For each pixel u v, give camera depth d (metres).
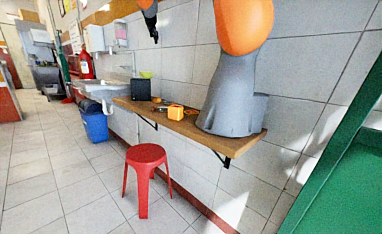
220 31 0.447
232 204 0.894
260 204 0.760
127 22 1.218
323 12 0.449
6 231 0.941
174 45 0.911
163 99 1.111
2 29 4.741
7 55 4.991
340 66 0.451
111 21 1.407
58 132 2.289
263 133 0.605
